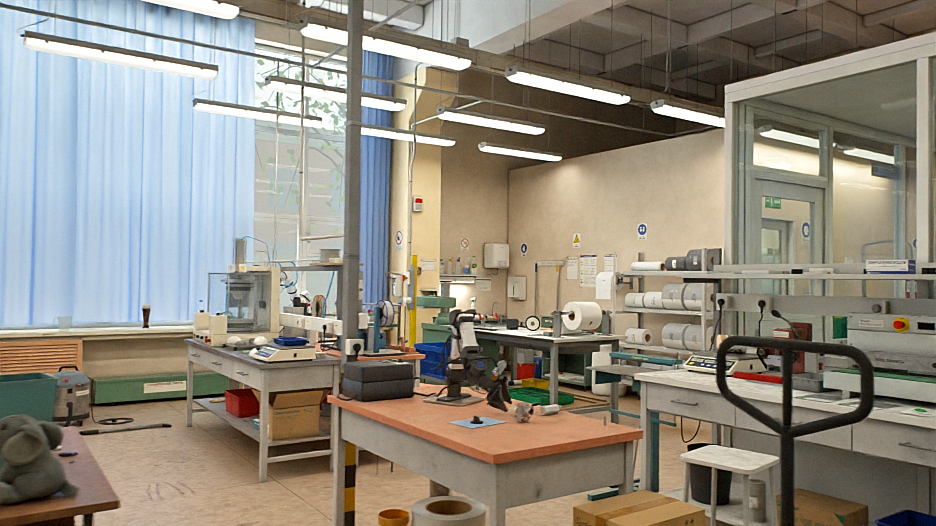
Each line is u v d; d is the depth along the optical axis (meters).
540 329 7.144
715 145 7.537
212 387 7.762
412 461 2.705
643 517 2.188
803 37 9.498
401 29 9.171
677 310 7.493
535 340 6.147
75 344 6.997
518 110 10.642
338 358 4.948
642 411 3.810
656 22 8.903
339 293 4.891
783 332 3.554
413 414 2.842
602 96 5.872
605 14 8.385
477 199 10.189
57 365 6.908
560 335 6.111
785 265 3.850
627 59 10.102
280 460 4.672
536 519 3.957
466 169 10.084
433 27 8.507
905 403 2.988
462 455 2.426
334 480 3.259
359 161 3.420
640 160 8.397
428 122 9.004
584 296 9.124
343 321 3.409
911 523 3.062
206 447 5.518
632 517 2.186
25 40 4.746
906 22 9.083
